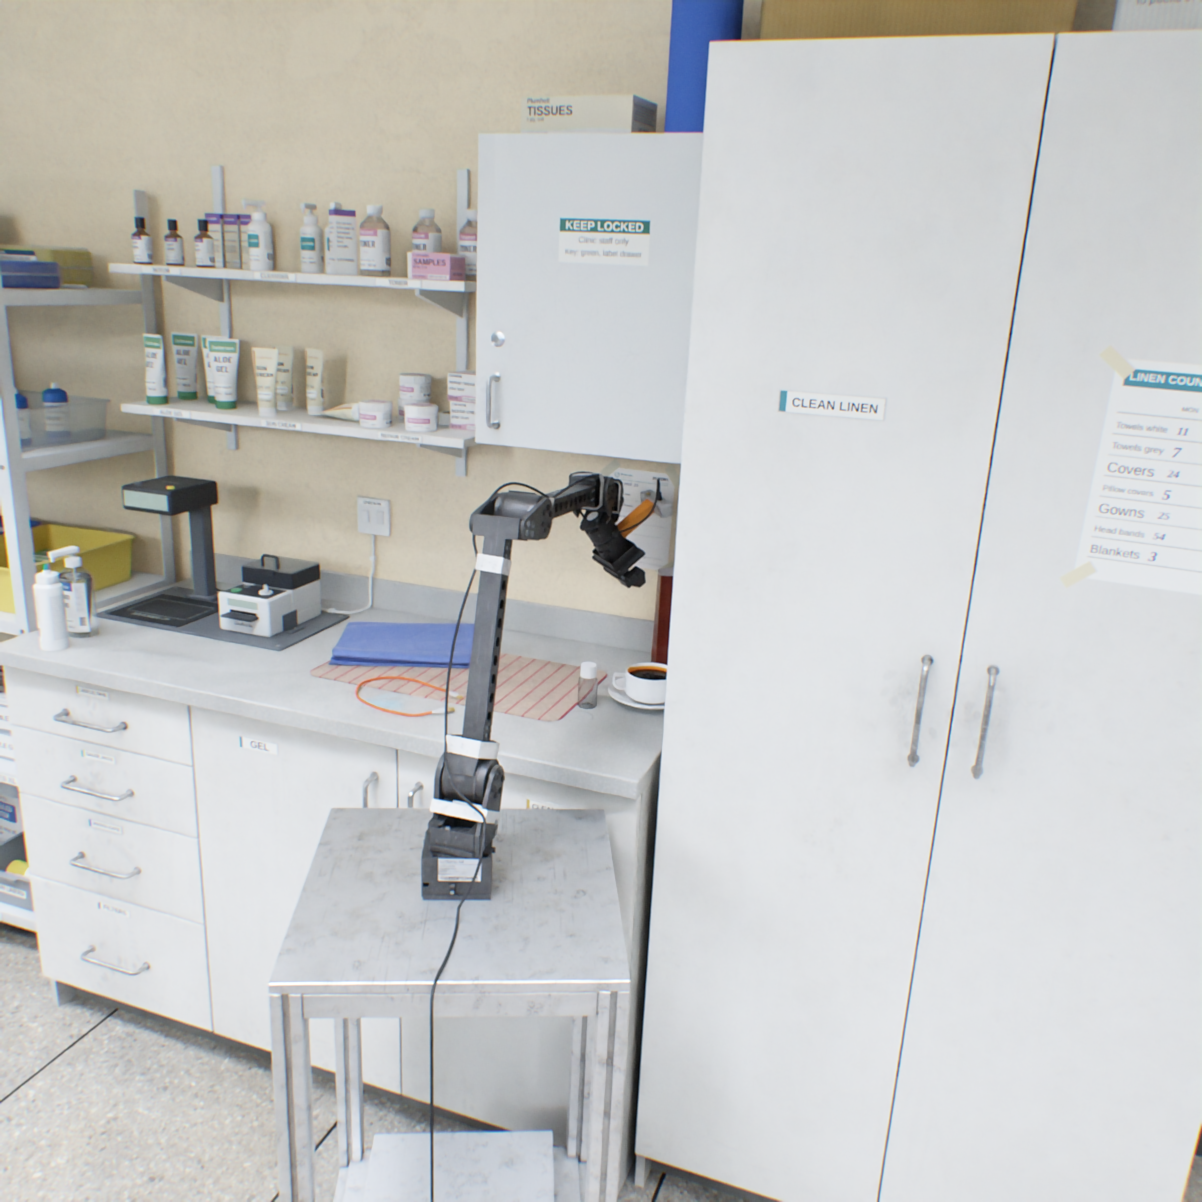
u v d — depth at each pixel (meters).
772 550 1.626
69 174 2.557
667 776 1.791
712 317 1.565
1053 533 1.481
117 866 2.260
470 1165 1.787
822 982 1.791
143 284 2.487
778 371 1.553
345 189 2.319
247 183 2.398
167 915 2.246
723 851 1.792
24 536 2.278
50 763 2.248
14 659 2.168
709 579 1.674
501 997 1.345
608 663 2.261
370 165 2.284
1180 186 1.324
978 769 1.565
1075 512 1.464
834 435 1.549
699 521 1.654
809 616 1.633
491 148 1.916
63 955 2.398
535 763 1.798
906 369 1.491
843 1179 1.880
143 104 2.437
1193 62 1.287
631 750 1.851
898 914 1.711
